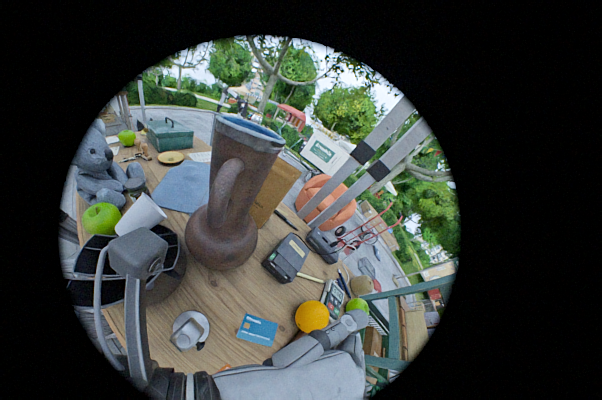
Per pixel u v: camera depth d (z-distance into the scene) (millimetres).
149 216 155
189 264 218
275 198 251
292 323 228
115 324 101
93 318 189
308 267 340
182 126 392
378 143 192
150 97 2445
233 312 202
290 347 62
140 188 165
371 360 209
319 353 54
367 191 3498
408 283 3006
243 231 187
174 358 117
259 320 209
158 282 109
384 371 265
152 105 2620
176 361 115
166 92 2735
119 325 104
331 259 366
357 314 78
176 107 3227
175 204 271
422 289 226
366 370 285
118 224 129
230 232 167
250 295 234
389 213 3220
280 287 270
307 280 312
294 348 60
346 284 351
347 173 291
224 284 226
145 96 2284
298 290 284
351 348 55
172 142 369
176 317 156
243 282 244
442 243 7529
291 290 276
